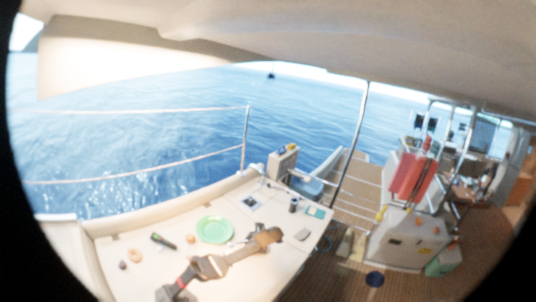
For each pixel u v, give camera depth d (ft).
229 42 2.648
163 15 1.223
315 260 3.754
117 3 0.757
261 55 3.864
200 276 0.730
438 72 1.376
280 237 1.484
